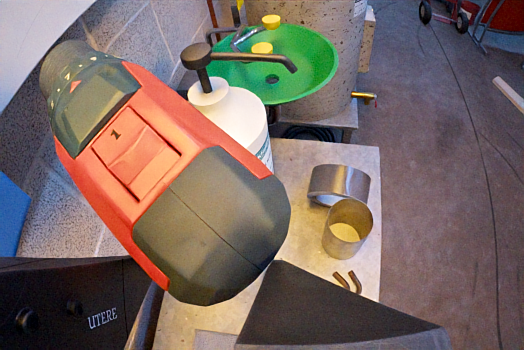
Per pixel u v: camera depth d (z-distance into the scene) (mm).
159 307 695
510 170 1434
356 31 868
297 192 592
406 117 1725
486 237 1267
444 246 1296
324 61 614
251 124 418
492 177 1435
